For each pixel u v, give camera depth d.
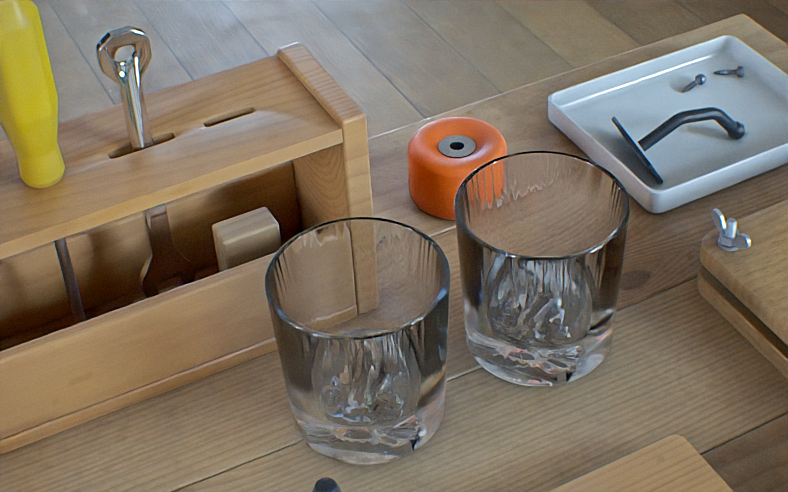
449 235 0.816
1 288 0.733
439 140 0.830
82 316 0.724
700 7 2.465
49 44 2.490
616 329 0.748
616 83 0.911
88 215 0.644
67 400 0.701
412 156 0.817
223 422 0.711
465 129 0.834
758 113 0.887
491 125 0.899
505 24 2.451
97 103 2.331
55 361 0.683
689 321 0.749
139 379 0.715
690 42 0.963
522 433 0.694
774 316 0.703
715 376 0.716
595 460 0.678
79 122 0.703
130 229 0.751
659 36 2.396
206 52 2.435
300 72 0.719
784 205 0.769
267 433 0.704
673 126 0.842
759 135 0.869
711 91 0.909
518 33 2.426
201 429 0.708
